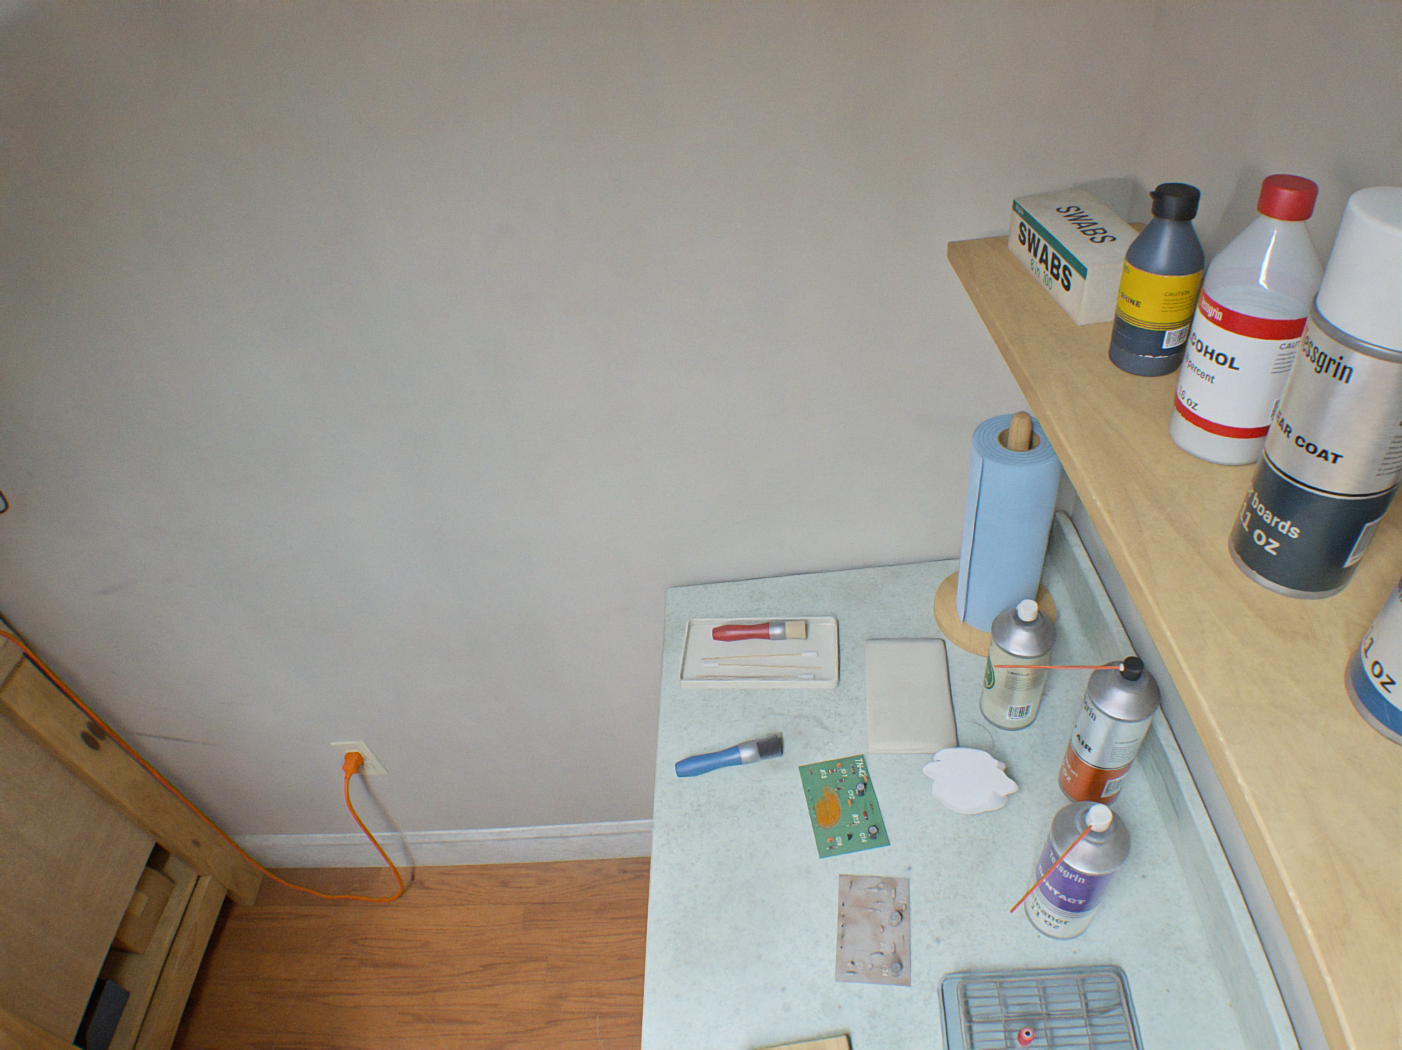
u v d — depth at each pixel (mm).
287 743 1462
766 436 970
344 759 1453
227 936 1704
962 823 807
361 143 733
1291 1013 584
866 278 829
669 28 668
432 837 1693
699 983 730
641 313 859
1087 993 662
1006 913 732
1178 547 429
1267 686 356
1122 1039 629
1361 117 424
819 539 1089
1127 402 532
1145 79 684
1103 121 713
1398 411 307
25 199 751
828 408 941
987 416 948
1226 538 428
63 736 1314
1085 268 583
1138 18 648
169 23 647
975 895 750
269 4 643
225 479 1020
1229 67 554
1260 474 382
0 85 666
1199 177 629
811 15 660
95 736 1387
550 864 1745
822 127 726
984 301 662
